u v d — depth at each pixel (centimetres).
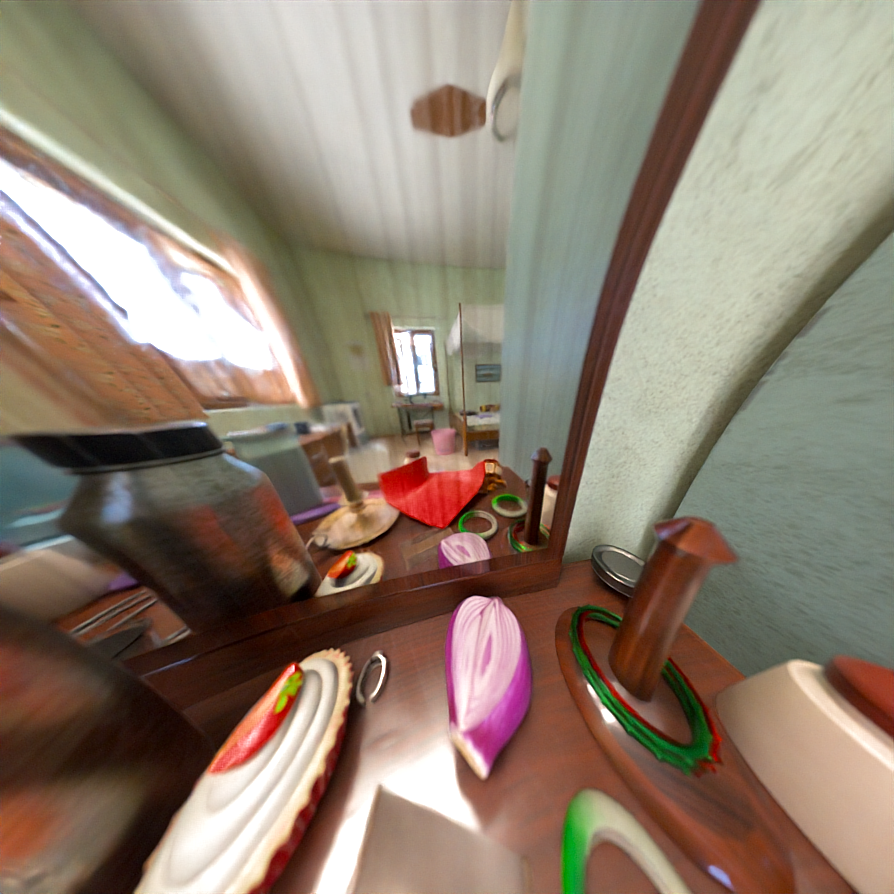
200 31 7.2
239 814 11.6
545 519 18.1
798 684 13.1
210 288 8.5
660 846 13.3
